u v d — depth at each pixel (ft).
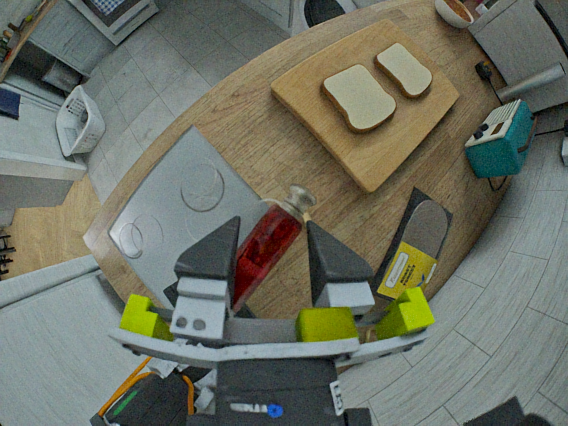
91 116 3.102
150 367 0.472
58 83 2.831
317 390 0.171
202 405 0.463
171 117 3.884
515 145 0.697
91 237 1.025
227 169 1.054
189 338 0.232
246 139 1.053
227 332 0.246
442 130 1.098
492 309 0.668
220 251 0.328
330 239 0.409
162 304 1.064
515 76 0.921
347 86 0.949
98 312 1.006
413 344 0.271
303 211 0.462
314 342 0.213
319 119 0.993
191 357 0.206
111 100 3.759
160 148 1.032
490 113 1.053
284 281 1.088
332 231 1.089
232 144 1.050
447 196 1.115
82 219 3.841
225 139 1.048
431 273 1.057
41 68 2.289
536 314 0.399
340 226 1.090
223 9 3.789
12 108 1.294
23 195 2.168
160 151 1.032
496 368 0.409
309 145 1.067
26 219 3.647
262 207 1.069
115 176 3.864
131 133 3.844
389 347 0.244
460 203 1.122
